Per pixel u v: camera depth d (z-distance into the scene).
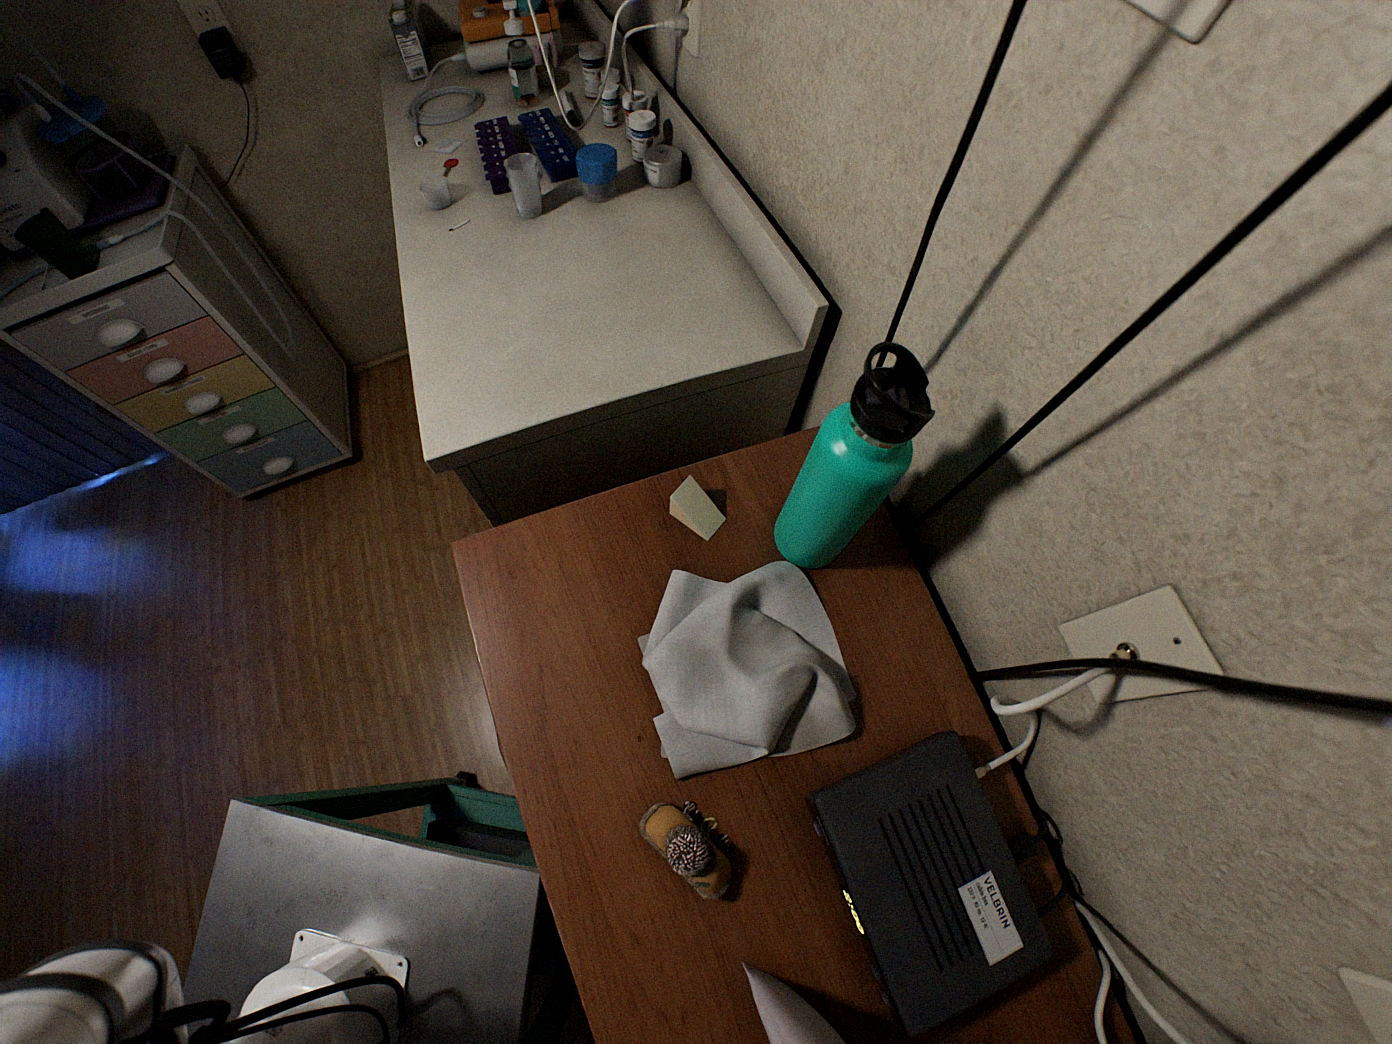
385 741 1.266
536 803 0.463
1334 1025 0.235
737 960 0.412
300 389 1.261
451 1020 0.436
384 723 1.283
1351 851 0.217
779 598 0.530
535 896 0.486
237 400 1.145
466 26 0.808
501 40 0.848
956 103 0.323
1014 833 0.449
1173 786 0.319
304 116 0.999
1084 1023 0.381
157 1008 0.227
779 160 0.568
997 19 0.269
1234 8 0.171
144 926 1.054
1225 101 0.188
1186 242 0.226
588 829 0.455
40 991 0.156
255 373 1.104
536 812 0.460
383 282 1.469
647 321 0.628
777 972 0.407
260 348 1.094
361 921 0.469
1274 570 0.230
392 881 0.486
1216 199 0.206
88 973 0.184
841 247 0.524
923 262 0.420
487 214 0.714
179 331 0.931
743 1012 0.394
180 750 1.228
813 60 0.442
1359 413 0.181
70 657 1.313
